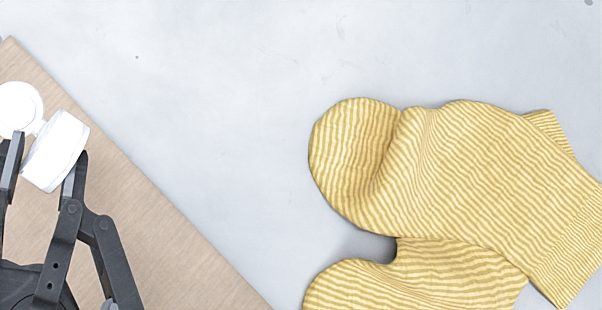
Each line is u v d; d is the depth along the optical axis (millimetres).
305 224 367
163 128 390
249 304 347
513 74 401
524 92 396
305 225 367
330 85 400
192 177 378
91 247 267
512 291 347
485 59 405
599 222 356
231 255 361
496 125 379
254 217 369
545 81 399
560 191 363
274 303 351
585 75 400
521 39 410
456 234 355
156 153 384
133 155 384
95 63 408
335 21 417
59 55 410
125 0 425
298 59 407
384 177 348
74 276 353
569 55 405
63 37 415
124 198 370
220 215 369
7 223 365
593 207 359
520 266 348
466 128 379
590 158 380
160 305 347
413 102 395
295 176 378
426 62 405
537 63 404
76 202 264
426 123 356
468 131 378
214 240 364
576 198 362
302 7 421
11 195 273
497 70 402
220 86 400
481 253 354
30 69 402
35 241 361
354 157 377
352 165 375
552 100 394
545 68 402
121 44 413
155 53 410
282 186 376
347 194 365
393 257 359
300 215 369
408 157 346
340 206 361
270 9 421
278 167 380
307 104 395
